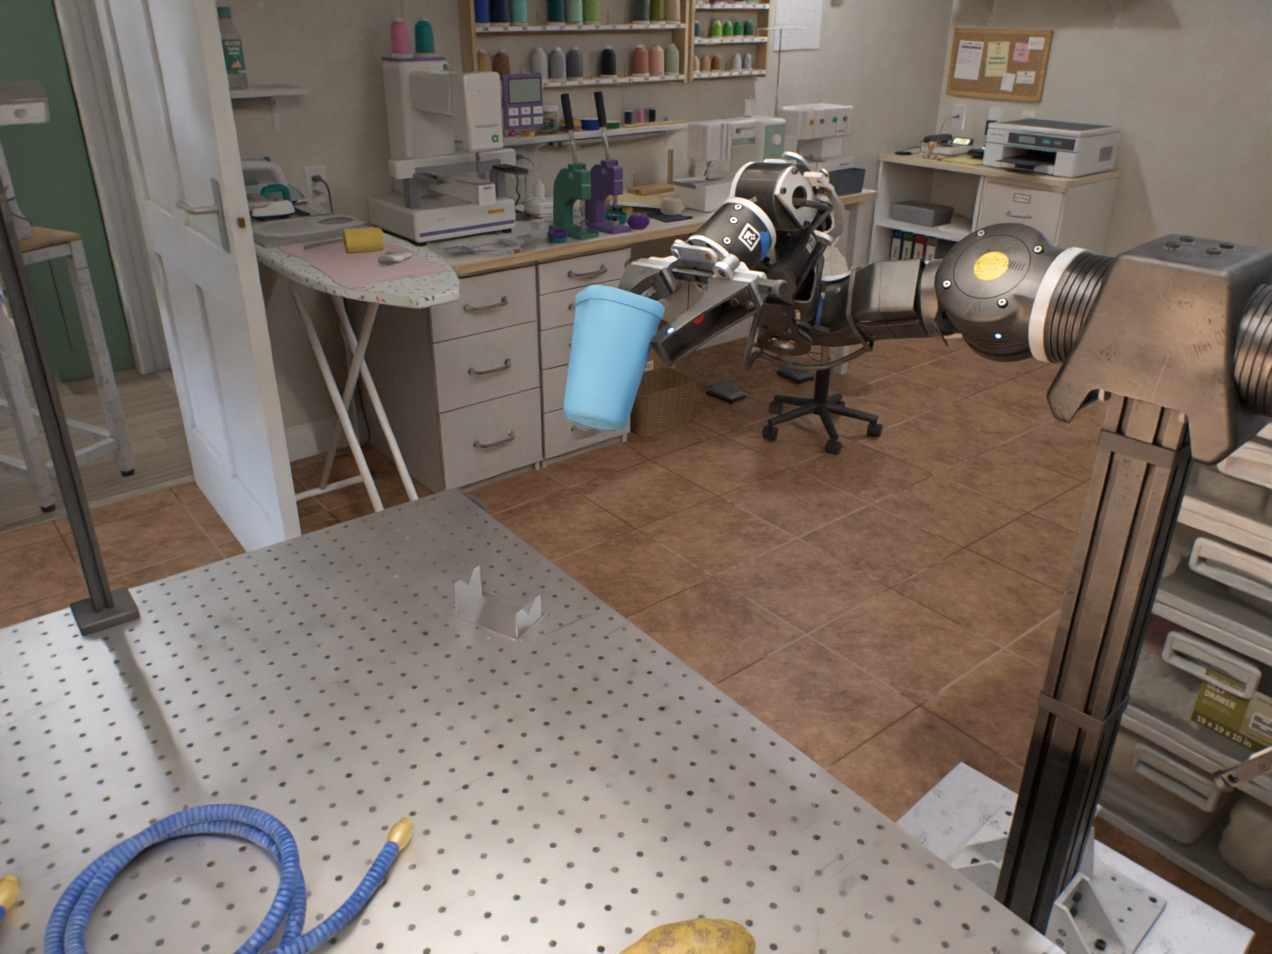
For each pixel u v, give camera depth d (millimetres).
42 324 3795
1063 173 4008
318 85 2911
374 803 831
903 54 4526
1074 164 3964
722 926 684
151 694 960
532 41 3307
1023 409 3686
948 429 3512
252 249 2015
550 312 2988
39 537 2789
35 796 837
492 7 3123
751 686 2193
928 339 4444
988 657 2295
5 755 882
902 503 2994
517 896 748
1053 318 823
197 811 788
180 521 2877
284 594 1121
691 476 3159
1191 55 3890
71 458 996
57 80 3560
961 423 3562
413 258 2317
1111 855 1175
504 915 729
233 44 2617
